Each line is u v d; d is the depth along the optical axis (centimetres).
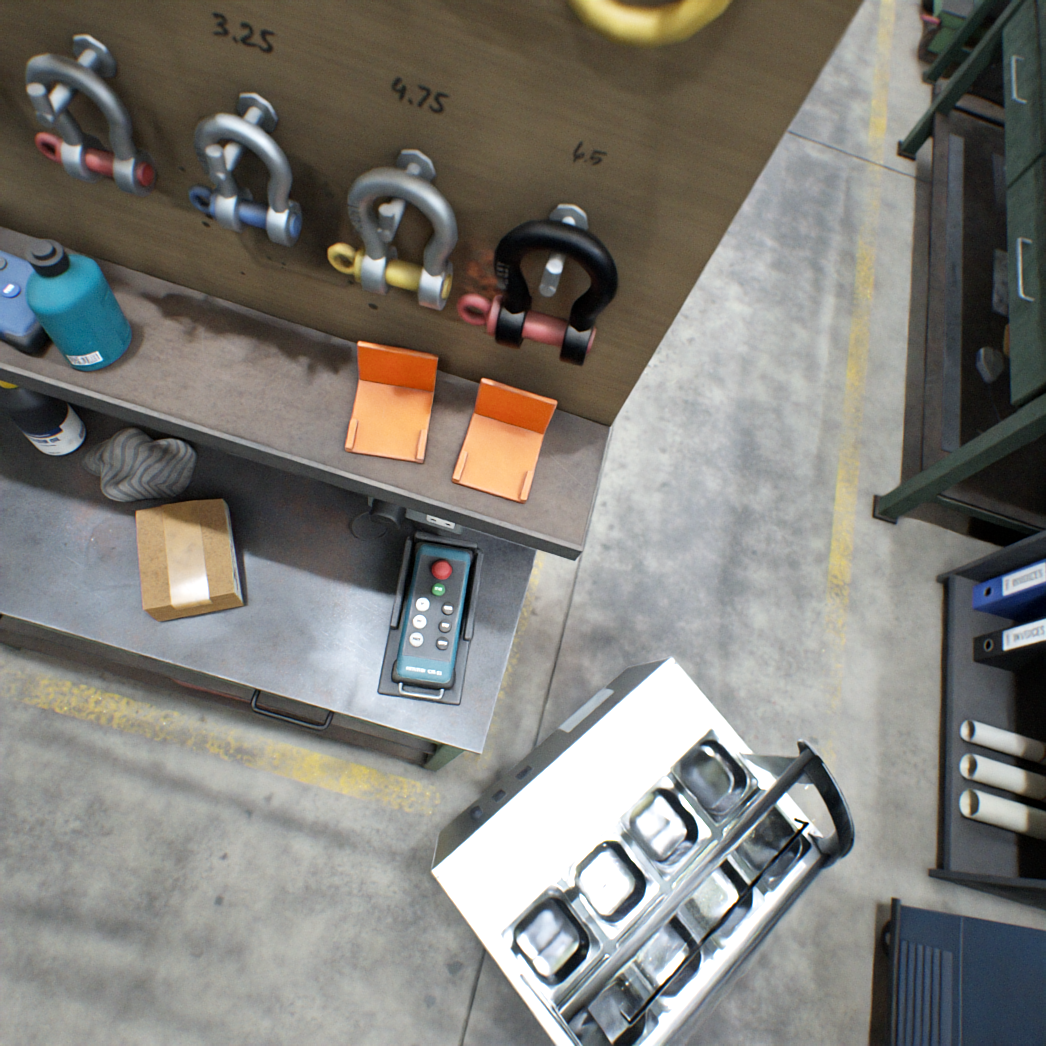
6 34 54.8
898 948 176.9
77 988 157.6
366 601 111.4
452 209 58.9
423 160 54.8
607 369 72.4
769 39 41.5
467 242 61.8
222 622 106.4
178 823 172.5
